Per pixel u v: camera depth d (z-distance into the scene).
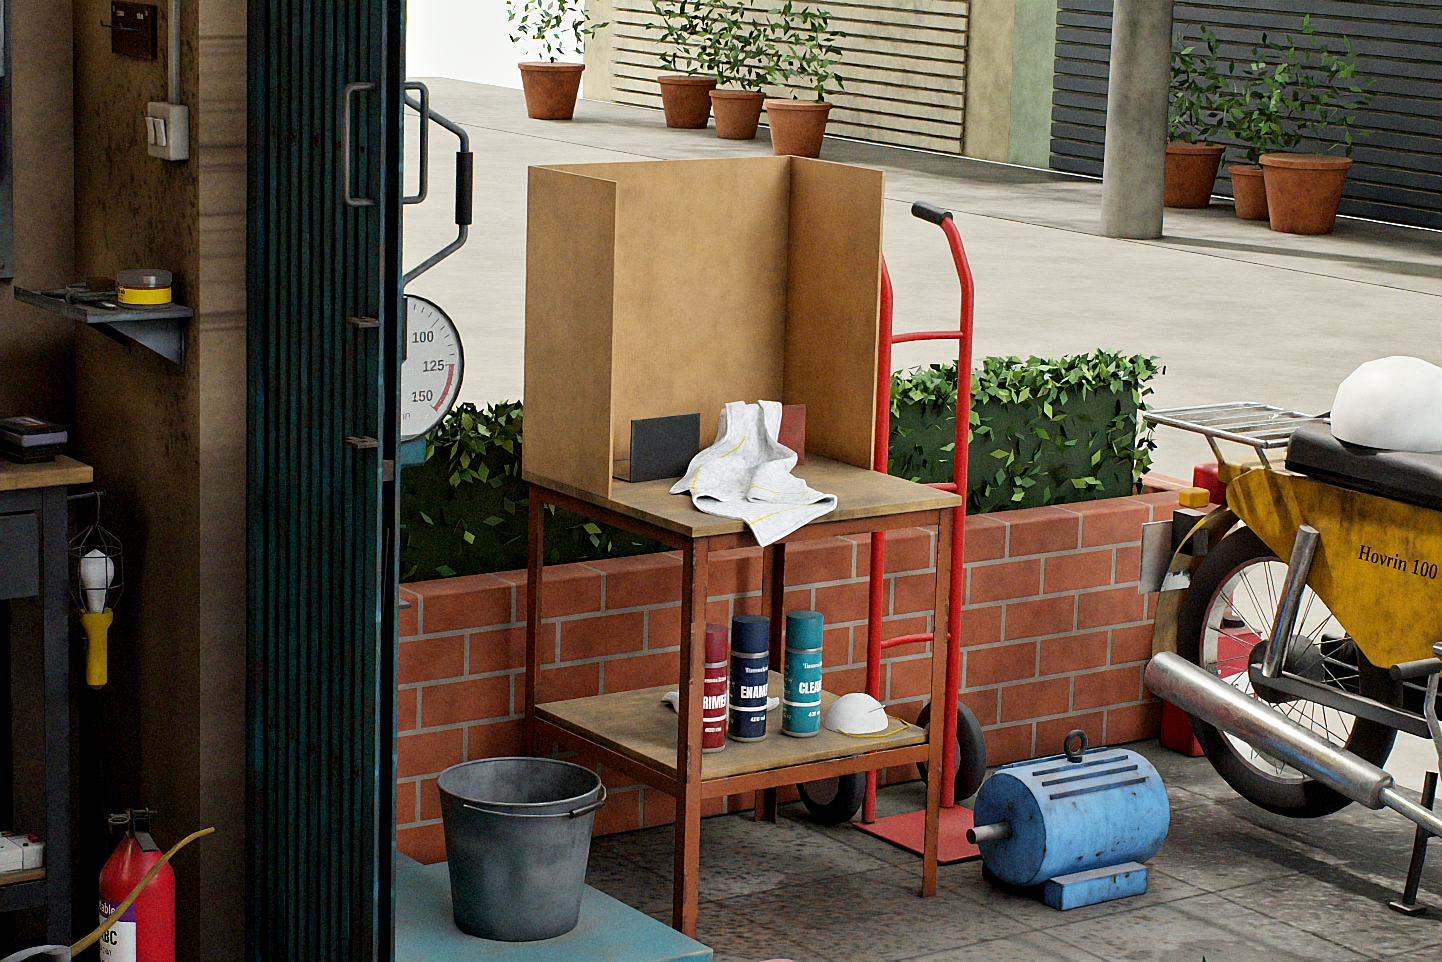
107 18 4.952
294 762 4.830
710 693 5.413
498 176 17.237
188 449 4.850
